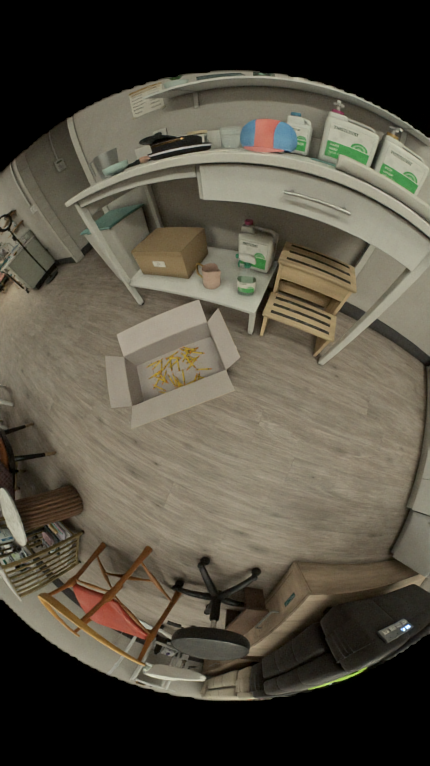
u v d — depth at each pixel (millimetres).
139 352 882
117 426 903
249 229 663
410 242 190
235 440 883
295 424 897
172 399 754
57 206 631
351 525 718
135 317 1098
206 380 790
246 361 992
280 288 991
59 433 883
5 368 1068
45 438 868
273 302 834
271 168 193
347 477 806
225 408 926
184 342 984
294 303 833
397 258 252
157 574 645
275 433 888
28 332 1174
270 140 154
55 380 992
